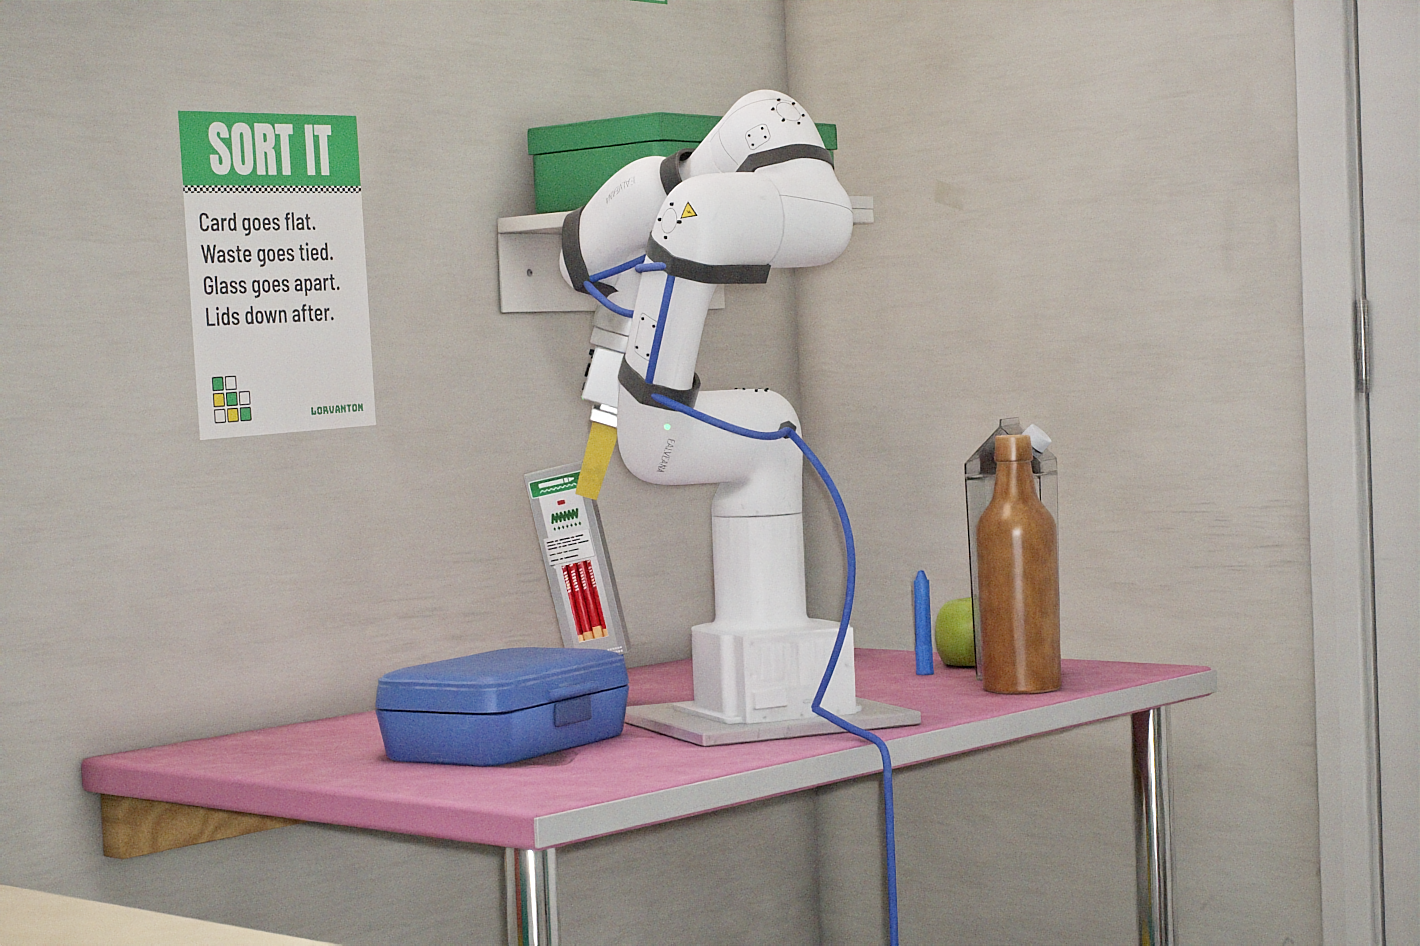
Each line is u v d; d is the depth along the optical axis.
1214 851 2.672
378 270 2.526
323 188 2.474
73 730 2.267
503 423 2.651
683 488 2.853
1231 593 2.640
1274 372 2.592
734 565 2.270
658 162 2.306
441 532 2.587
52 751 2.251
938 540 2.881
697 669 2.285
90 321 2.280
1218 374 2.634
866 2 2.902
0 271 2.213
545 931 1.940
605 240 2.326
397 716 2.154
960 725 2.272
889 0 2.881
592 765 2.103
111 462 2.296
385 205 2.533
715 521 2.285
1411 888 2.530
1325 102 2.522
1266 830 2.630
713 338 2.889
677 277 2.145
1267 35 2.574
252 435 2.411
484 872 2.630
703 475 2.241
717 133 2.251
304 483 2.458
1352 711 2.545
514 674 2.133
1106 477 2.731
